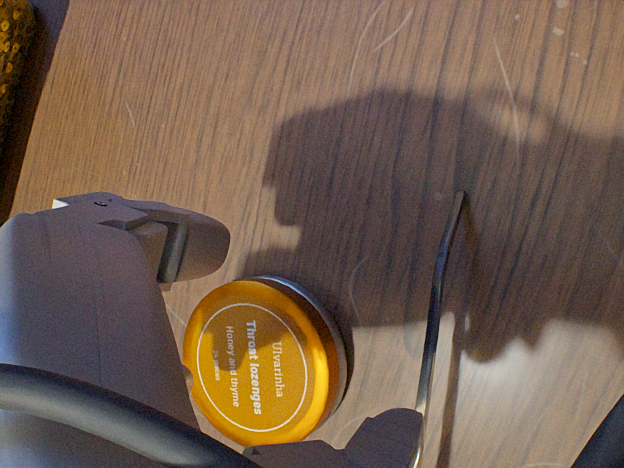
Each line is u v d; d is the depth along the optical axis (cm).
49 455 6.8
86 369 8.0
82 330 8.5
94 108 30.5
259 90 25.7
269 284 24.0
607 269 19.6
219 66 26.6
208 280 27.7
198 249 19.3
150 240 15.3
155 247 16.1
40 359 7.8
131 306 9.6
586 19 19.2
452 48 21.6
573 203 20.0
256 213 26.2
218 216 27.1
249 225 26.4
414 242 22.9
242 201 26.5
